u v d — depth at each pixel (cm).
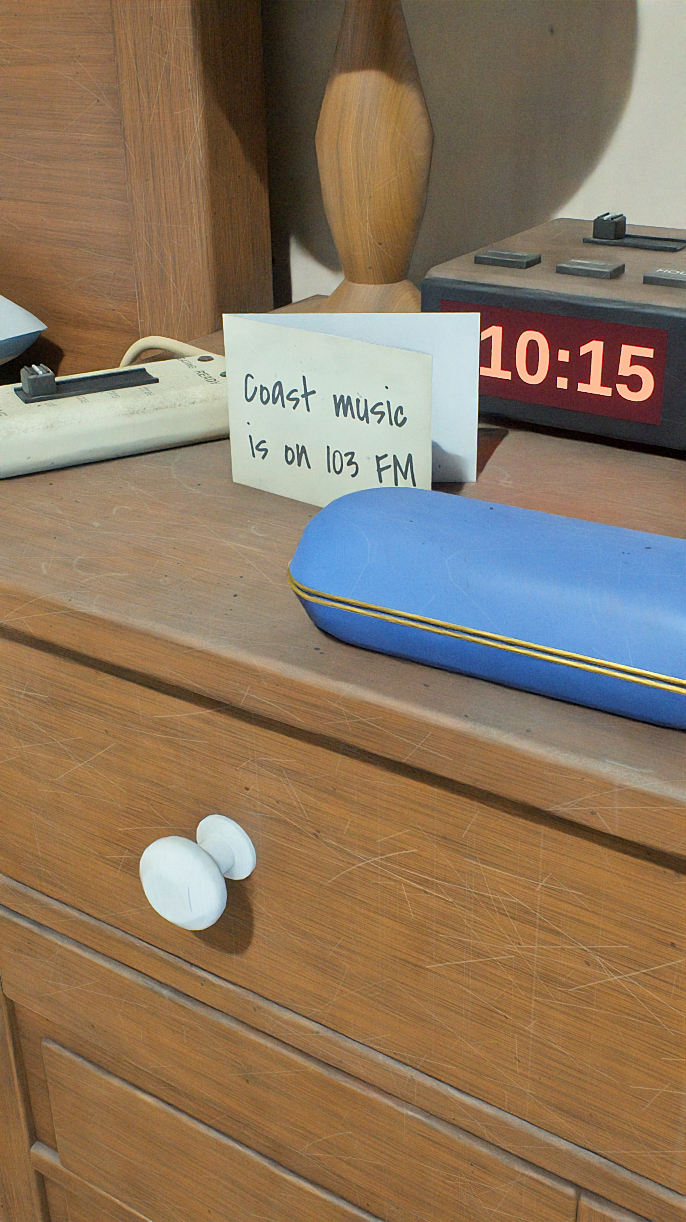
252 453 54.7
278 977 50.2
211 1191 59.1
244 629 44.2
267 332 51.8
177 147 77.3
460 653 40.0
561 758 37.3
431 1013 46.2
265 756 45.8
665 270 57.0
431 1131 48.7
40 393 57.9
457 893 43.2
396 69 64.6
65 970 58.4
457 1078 46.7
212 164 77.4
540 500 53.5
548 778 37.7
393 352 48.3
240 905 49.8
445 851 42.8
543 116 75.4
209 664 43.7
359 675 41.4
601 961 40.9
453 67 77.2
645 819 36.3
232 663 43.0
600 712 39.1
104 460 58.6
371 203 66.5
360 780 43.7
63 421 56.6
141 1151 61.1
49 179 87.4
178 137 77.0
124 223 85.3
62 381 59.6
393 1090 49.1
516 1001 43.7
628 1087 42.4
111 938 55.6
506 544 40.1
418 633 40.3
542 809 38.3
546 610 38.0
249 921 49.8
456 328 52.7
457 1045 46.1
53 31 82.5
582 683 38.2
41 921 58.1
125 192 84.3
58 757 52.6
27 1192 68.7
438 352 53.1
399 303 69.4
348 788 44.2
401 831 43.6
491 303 58.3
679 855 36.2
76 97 83.5
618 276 58.0
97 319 89.8
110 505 54.0
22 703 52.5
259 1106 54.2
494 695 40.1
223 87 76.6
